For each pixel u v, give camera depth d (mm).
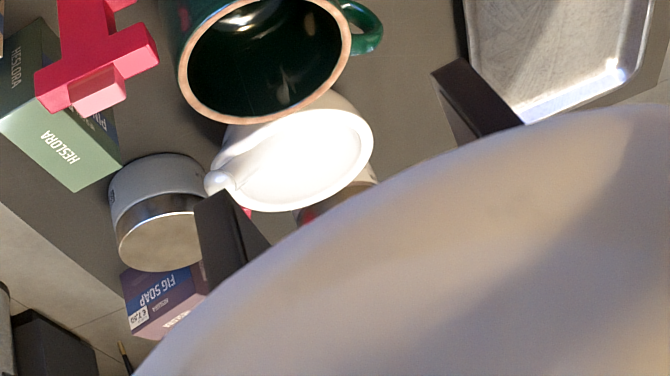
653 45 539
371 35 330
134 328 513
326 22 326
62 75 264
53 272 1899
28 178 410
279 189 453
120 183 430
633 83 580
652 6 454
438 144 550
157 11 344
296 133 454
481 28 441
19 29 317
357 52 331
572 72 523
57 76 264
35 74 268
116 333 2353
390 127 507
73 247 489
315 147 458
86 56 266
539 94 533
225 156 383
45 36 313
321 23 333
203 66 338
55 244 477
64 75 263
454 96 67
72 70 264
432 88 485
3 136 372
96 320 2225
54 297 2012
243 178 379
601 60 523
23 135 302
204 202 72
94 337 2322
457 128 73
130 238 416
